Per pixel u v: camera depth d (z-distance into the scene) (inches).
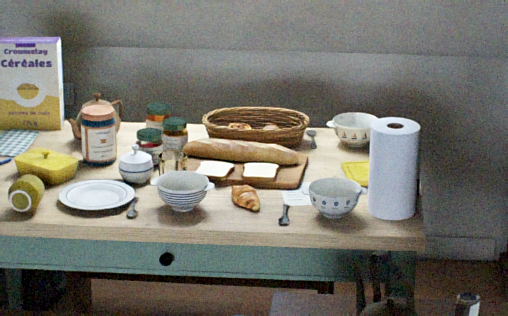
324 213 130.46
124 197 133.85
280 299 109.35
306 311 107.40
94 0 170.86
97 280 182.82
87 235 129.50
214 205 133.80
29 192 130.10
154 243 130.92
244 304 176.56
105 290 180.02
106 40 180.24
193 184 134.81
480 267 187.03
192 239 128.78
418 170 135.37
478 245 188.06
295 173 139.92
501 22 169.84
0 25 177.97
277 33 176.00
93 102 148.97
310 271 130.75
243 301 177.36
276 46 179.16
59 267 132.82
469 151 183.46
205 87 182.97
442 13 168.82
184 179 134.94
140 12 173.02
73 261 132.36
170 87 183.35
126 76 183.24
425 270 186.19
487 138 182.56
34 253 132.37
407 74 180.08
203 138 144.49
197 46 180.39
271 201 134.82
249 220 130.41
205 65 181.80
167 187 134.37
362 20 171.66
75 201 134.03
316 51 179.76
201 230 128.36
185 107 184.26
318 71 180.89
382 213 130.61
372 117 150.61
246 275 131.53
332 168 143.24
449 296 178.74
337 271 130.53
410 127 129.14
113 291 179.77
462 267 187.05
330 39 176.60
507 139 182.39
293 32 175.51
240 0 168.96
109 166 143.49
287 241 128.09
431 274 185.00
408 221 130.29
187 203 130.77
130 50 181.81
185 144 144.62
